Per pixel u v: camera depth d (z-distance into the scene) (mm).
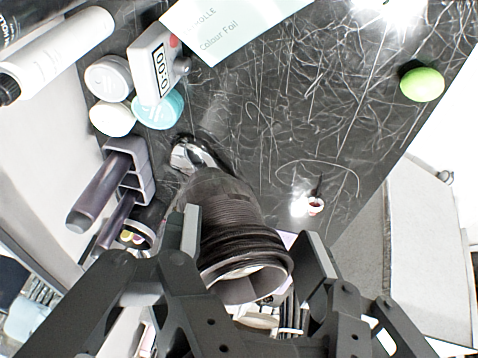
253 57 341
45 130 406
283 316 2015
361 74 325
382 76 320
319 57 322
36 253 455
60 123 435
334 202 511
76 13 334
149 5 312
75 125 474
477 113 1097
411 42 280
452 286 973
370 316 117
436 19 254
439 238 1080
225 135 449
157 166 544
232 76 367
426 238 1044
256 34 252
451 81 299
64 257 544
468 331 893
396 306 120
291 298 2076
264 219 600
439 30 261
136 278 100
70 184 509
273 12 233
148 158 532
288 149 442
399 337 105
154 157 526
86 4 322
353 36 293
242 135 441
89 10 311
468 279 1112
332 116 380
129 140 478
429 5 246
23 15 203
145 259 109
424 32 268
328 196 503
